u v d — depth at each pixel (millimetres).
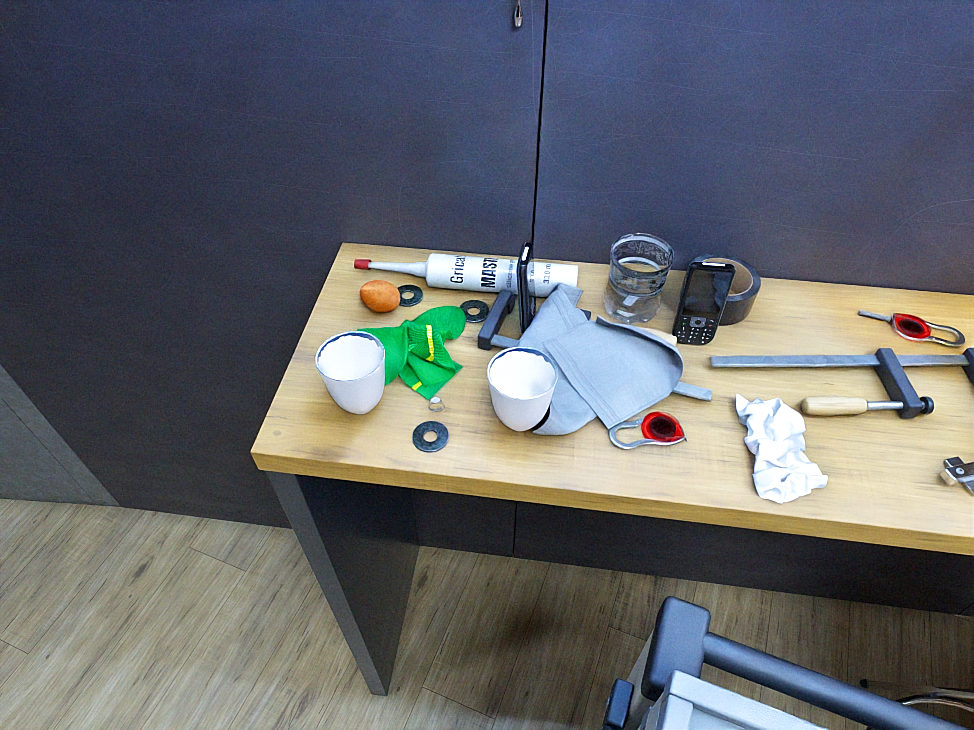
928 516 725
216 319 1237
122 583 1778
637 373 830
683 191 899
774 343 896
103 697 1592
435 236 1017
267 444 795
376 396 788
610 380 827
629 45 767
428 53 806
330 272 1000
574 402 820
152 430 1575
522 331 889
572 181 911
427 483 784
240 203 1022
